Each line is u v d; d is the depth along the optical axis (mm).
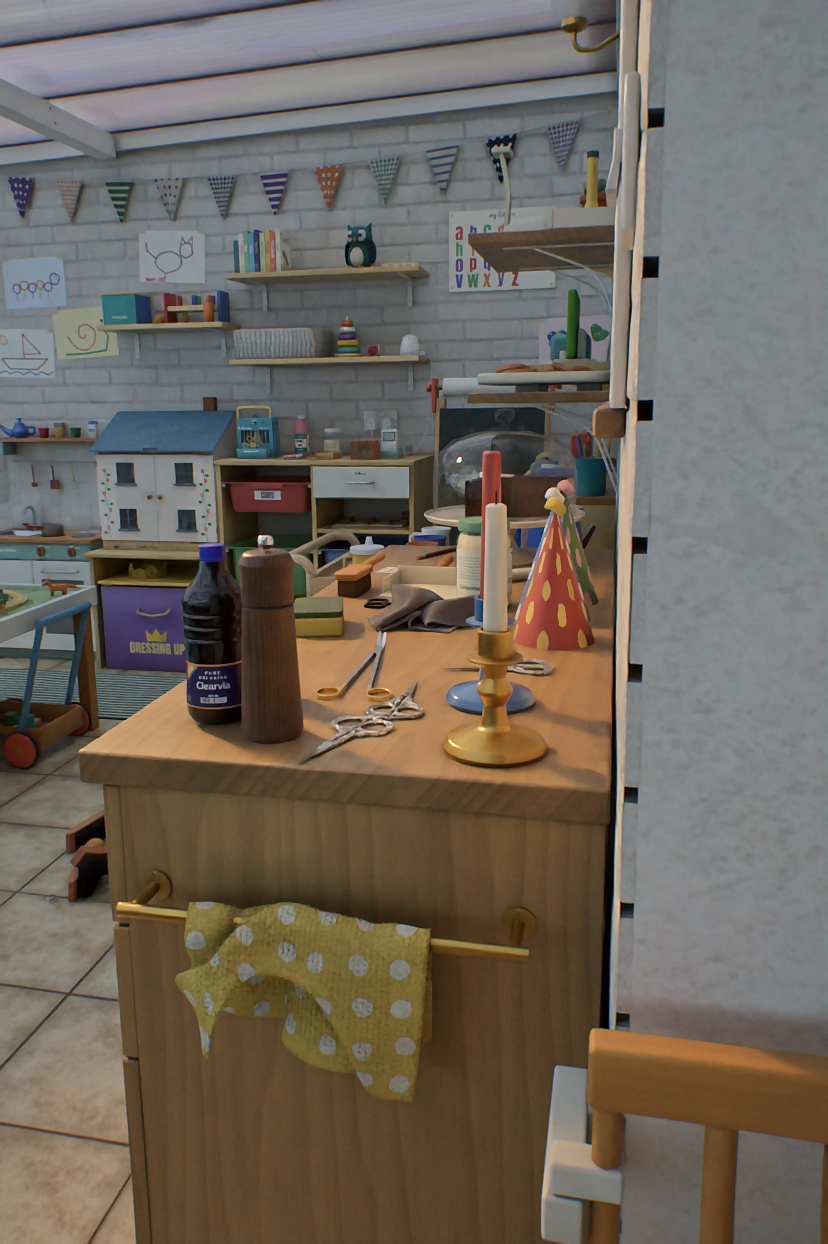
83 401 4355
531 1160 823
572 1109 633
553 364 2008
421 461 3787
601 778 761
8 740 3016
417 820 786
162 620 4037
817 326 509
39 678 3989
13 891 2277
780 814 563
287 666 841
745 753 561
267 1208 897
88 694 3335
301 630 1223
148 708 951
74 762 3078
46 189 4201
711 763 567
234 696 891
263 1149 884
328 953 758
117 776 836
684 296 521
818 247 501
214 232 4069
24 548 4225
